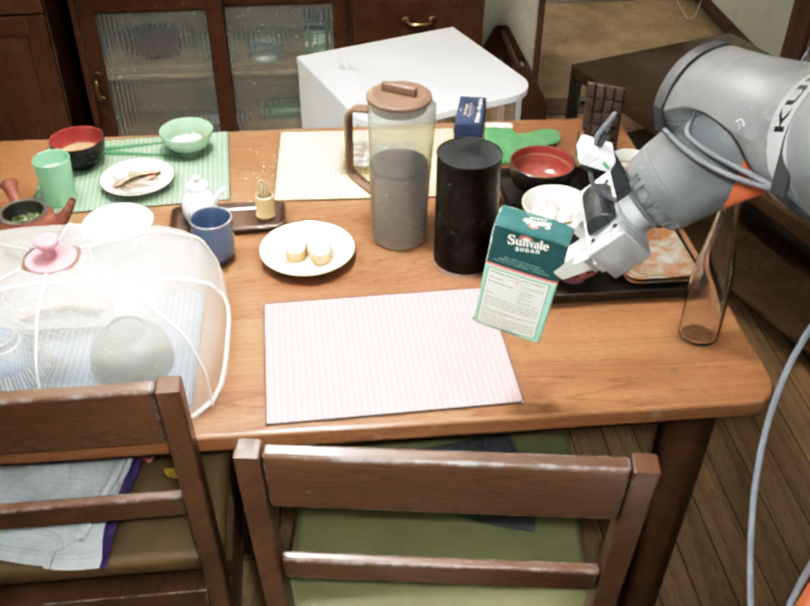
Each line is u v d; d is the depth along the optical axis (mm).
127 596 1372
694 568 1891
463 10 2743
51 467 1488
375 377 1305
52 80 2734
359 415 1246
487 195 1408
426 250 1554
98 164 1766
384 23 2745
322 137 1854
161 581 1393
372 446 1554
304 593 1330
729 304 2575
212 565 1332
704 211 995
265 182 1578
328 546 1395
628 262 1036
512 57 3016
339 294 1458
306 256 1528
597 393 1286
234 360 1336
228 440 1224
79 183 1711
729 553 1920
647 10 4302
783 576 1876
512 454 979
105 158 1784
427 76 2364
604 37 4047
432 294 1455
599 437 2177
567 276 1095
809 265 2445
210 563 1327
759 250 2498
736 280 2392
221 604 1400
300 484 1010
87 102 3047
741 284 2378
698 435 1375
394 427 1239
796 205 793
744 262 2454
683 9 4316
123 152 1792
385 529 1420
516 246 1097
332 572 1150
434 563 1132
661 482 1436
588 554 1917
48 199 1636
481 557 1381
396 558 1137
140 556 1380
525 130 1889
